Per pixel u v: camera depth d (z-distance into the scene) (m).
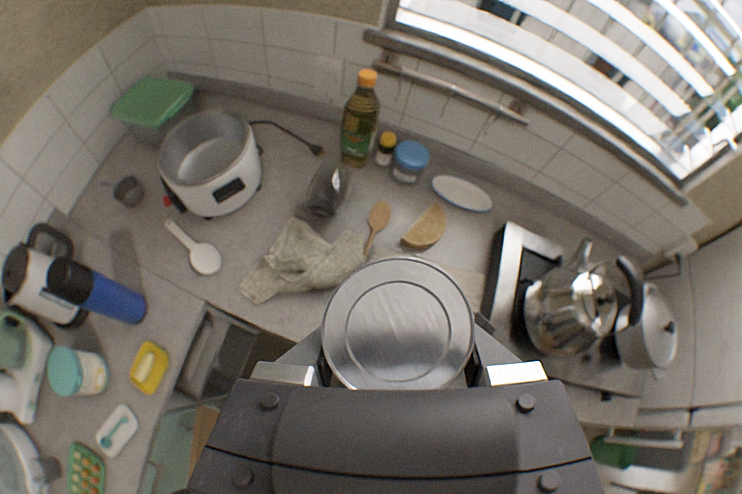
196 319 0.566
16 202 0.390
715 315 0.470
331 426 0.061
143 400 0.471
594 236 0.805
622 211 0.686
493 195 0.795
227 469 0.062
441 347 0.124
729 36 0.232
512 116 0.555
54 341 0.458
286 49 0.630
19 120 0.325
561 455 0.059
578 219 0.785
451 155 0.777
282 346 1.378
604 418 0.579
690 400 0.452
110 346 0.497
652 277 0.760
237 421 0.077
